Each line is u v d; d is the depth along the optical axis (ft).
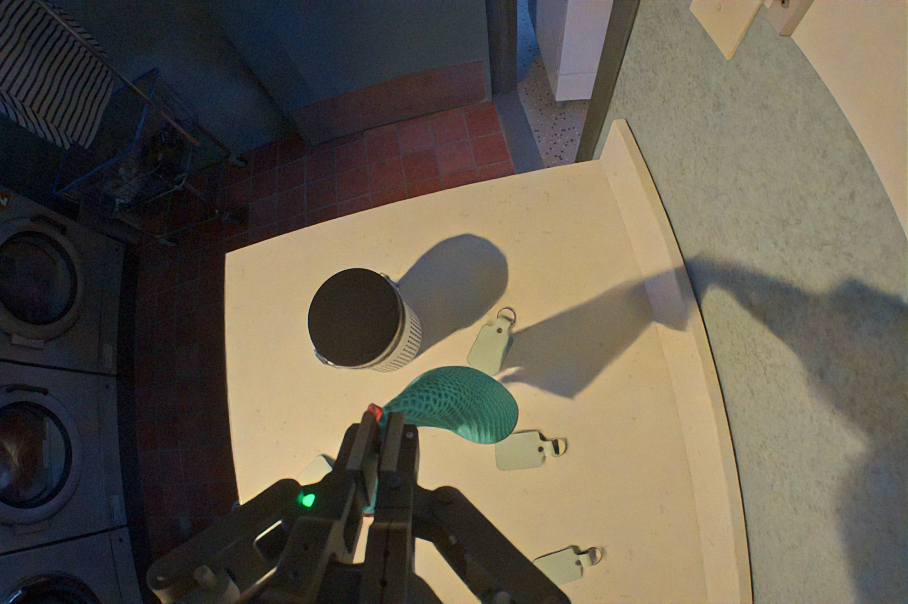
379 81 4.454
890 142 0.403
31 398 2.991
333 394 1.624
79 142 2.751
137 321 5.202
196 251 5.315
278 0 3.010
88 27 2.648
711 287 1.145
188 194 5.642
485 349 1.563
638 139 1.406
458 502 0.376
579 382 1.512
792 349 0.790
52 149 3.895
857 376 0.578
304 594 0.256
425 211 1.770
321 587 0.280
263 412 1.644
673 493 1.356
